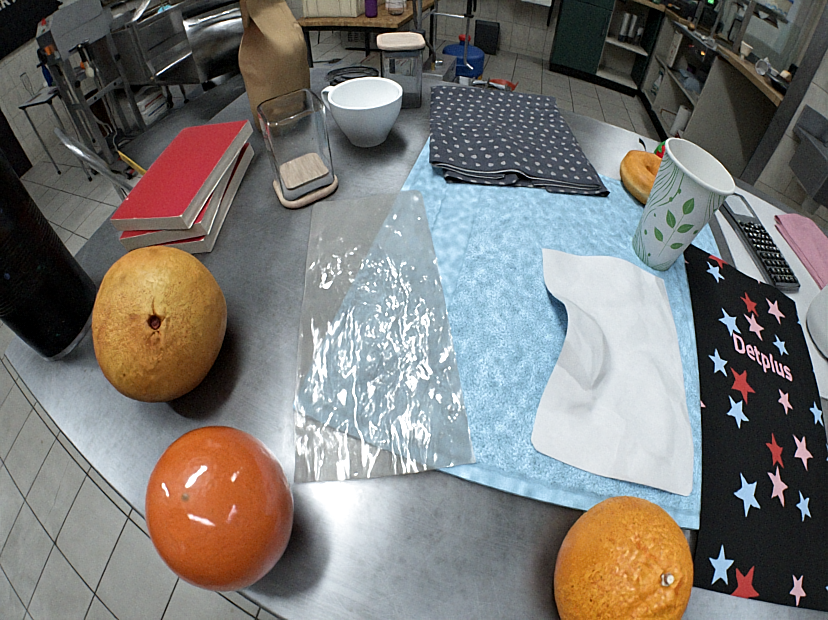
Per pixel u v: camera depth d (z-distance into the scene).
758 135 1.641
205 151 0.361
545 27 3.114
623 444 0.211
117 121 2.787
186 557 0.113
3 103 1.938
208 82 2.057
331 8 1.588
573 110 2.578
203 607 0.770
